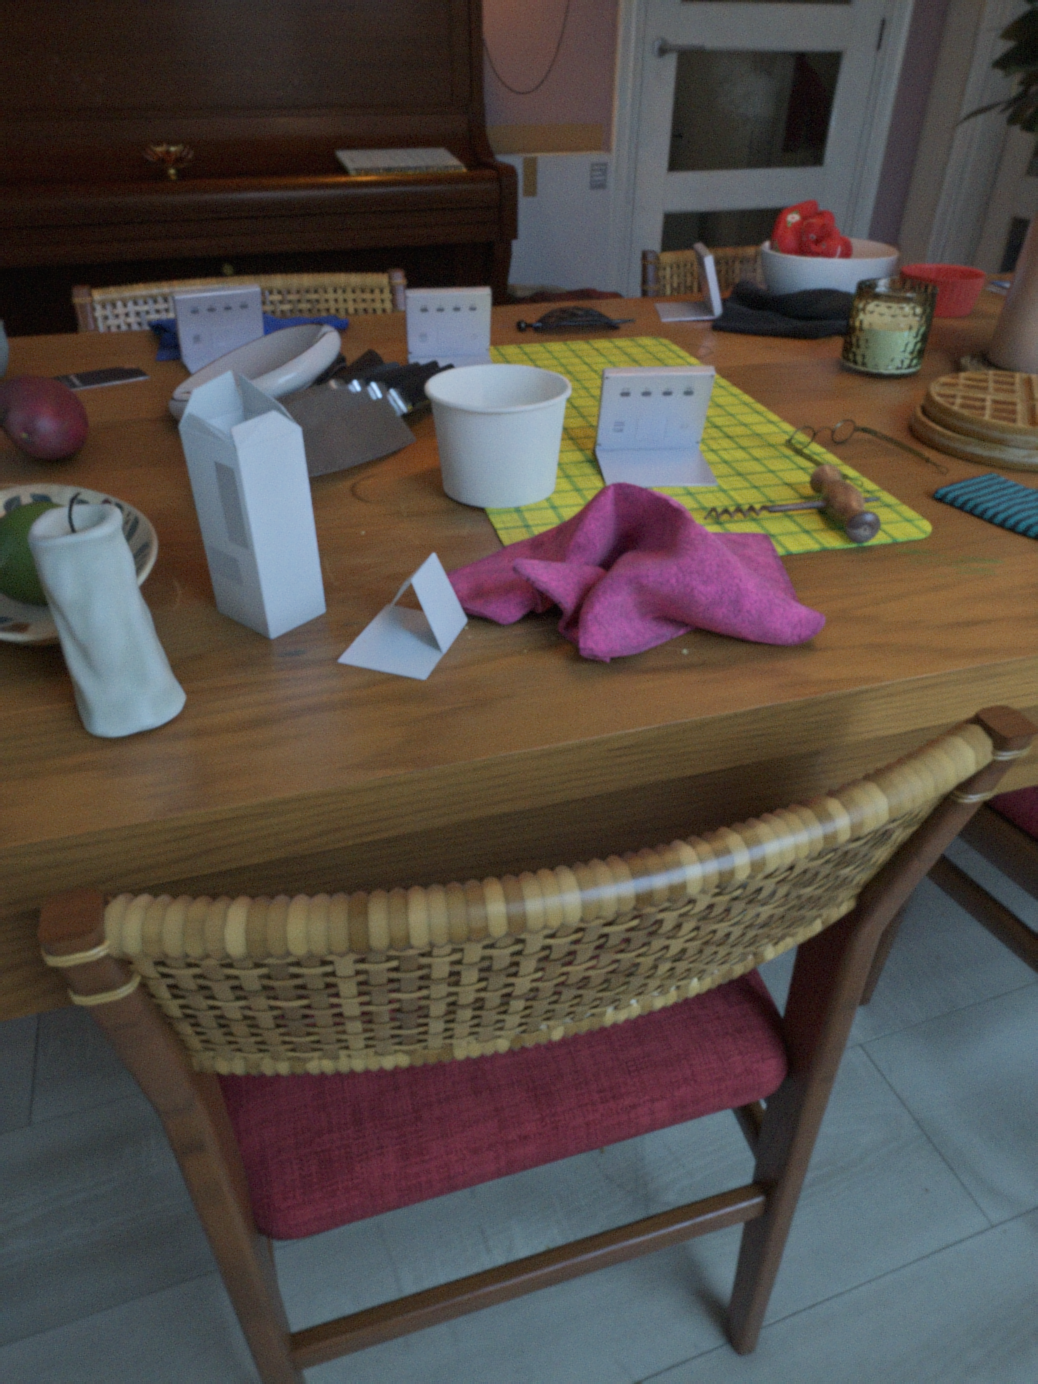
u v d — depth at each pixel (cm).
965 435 82.2
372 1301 94.9
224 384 53.8
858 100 321.2
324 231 227.7
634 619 57.0
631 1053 67.3
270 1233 59.9
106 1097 113.1
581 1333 92.6
